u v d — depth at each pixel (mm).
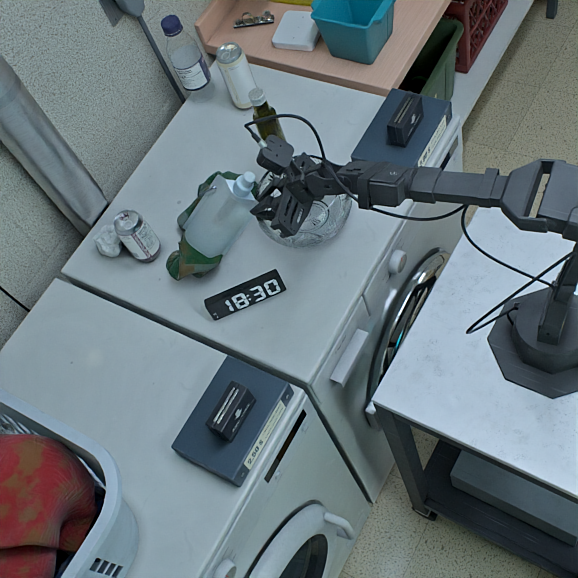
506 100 2798
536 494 1793
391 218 1548
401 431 1503
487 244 1494
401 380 1396
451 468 1968
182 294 1578
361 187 1102
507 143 2703
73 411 1501
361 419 1785
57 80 1626
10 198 1624
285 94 1792
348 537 1728
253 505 1381
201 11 1947
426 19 1828
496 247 1486
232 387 1319
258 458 1361
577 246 1005
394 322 1685
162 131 1971
